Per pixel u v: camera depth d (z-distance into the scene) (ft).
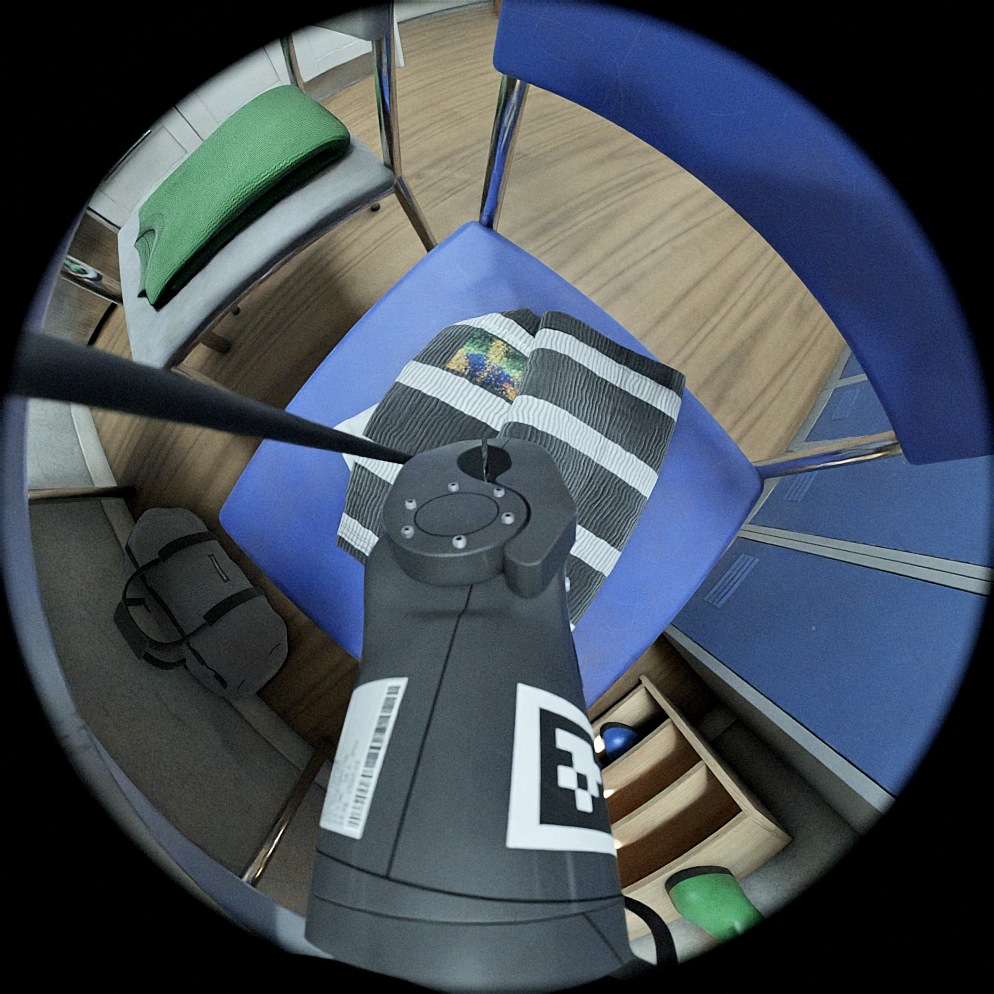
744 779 1.775
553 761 0.178
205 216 0.773
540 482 0.405
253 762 1.917
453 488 0.400
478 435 0.819
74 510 1.703
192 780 1.328
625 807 1.980
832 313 0.418
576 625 1.003
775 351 2.543
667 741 1.961
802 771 1.159
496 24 2.239
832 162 0.197
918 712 0.458
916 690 0.522
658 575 1.006
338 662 2.519
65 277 0.656
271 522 0.965
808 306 2.542
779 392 2.557
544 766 0.172
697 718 2.645
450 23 2.211
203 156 0.736
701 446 0.997
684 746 1.970
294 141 0.738
